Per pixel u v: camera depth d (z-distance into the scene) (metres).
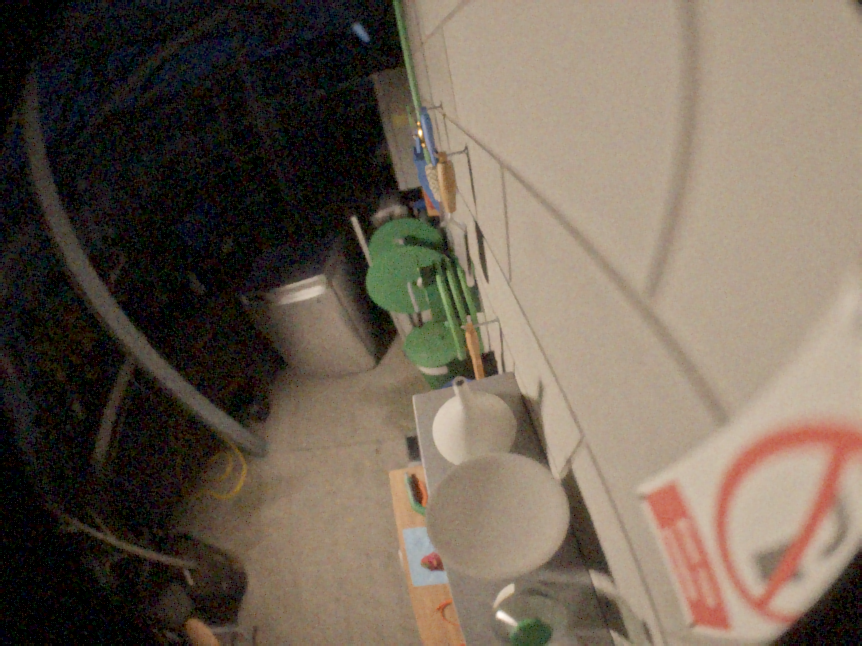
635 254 0.140
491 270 0.588
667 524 0.116
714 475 0.084
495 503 0.303
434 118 0.873
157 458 1.493
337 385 2.188
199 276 3.507
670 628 0.067
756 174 0.058
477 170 0.472
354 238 3.963
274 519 1.305
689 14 0.054
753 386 0.070
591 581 0.273
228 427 1.430
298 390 2.172
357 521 1.354
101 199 3.156
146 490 1.169
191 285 3.099
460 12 0.281
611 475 0.207
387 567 1.116
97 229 3.079
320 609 0.822
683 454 0.113
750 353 0.073
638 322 0.149
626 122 0.115
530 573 0.304
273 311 1.716
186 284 3.407
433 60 0.580
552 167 0.209
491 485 0.323
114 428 1.615
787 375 0.053
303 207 3.979
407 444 1.769
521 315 0.431
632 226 0.137
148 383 2.246
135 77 1.520
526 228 0.311
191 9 1.473
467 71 0.347
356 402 2.054
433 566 0.604
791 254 0.052
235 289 3.510
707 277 0.093
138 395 2.084
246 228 5.225
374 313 2.517
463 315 0.862
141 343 0.925
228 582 0.700
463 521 0.289
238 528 1.189
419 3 0.526
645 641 0.087
